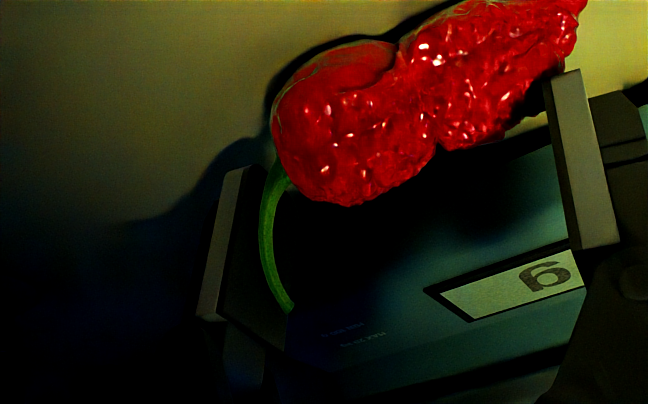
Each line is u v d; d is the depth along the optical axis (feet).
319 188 0.391
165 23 0.367
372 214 0.698
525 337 0.726
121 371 0.381
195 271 0.422
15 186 0.498
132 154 0.489
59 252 0.628
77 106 0.421
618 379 0.242
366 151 0.371
